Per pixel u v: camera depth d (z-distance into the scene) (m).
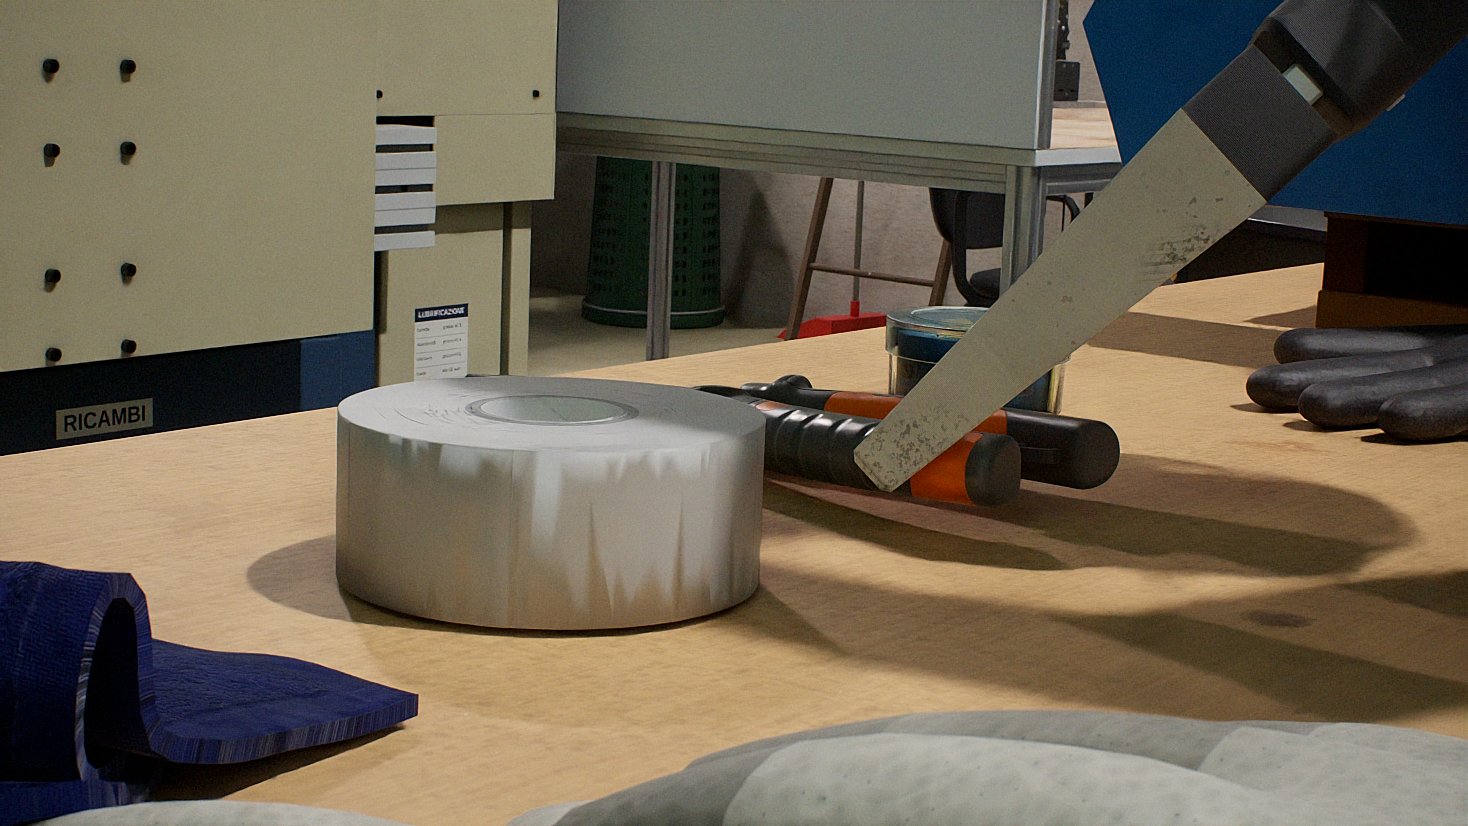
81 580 0.338
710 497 0.485
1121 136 0.957
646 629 0.484
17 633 0.335
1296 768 0.259
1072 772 0.249
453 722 0.416
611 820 0.270
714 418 0.512
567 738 0.410
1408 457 0.721
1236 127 0.524
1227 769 0.263
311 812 0.275
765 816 0.259
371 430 0.482
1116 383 0.848
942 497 0.580
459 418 0.499
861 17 2.617
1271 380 0.793
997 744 0.258
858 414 0.649
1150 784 0.246
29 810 0.289
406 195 2.545
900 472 0.575
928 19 2.561
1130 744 0.273
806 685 0.448
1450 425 0.746
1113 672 0.466
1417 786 0.250
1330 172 0.902
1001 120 2.517
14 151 2.059
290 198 2.326
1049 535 0.590
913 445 0.573
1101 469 0.607
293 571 0.520
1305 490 0.662
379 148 2.517
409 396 0.524
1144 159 0.533
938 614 0.506
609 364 6.565
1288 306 1.114
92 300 2.149
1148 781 0.246
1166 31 0.939
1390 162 0.887
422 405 0.513
